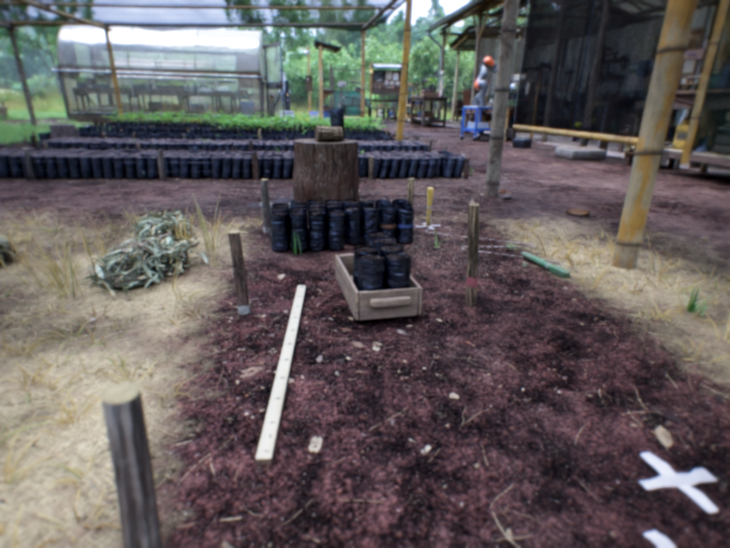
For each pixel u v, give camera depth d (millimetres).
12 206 3135
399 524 832
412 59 27631
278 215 2234
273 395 1153
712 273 2086
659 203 3507
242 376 1265
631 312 1684
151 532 612
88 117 12445
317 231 2281
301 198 2954
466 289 1718
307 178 2868
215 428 1065
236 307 1683
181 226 2497
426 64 29901
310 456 987
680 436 1067
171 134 6934
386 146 5831
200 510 857
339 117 2925
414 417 1109
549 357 1380
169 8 8300
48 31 28755
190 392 1195
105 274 1848
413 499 884
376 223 2404
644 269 2127
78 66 12050
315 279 1952
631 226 2062
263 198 2578
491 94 15446
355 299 1546
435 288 1882
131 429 561
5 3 7819
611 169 5259
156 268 1911
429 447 1012
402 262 1564
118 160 4200
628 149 5522
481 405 1161
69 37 12629
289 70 27516
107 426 564
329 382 1239
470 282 1693
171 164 4355
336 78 27109
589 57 2550
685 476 954
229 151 4884
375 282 1565
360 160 4532
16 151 4502
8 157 4111
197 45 12643
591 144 8329
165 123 9705
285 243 2291
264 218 2611
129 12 8500
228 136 6770
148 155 4450
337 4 8102
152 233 2399
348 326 1554
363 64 10710
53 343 1429
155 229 2392
